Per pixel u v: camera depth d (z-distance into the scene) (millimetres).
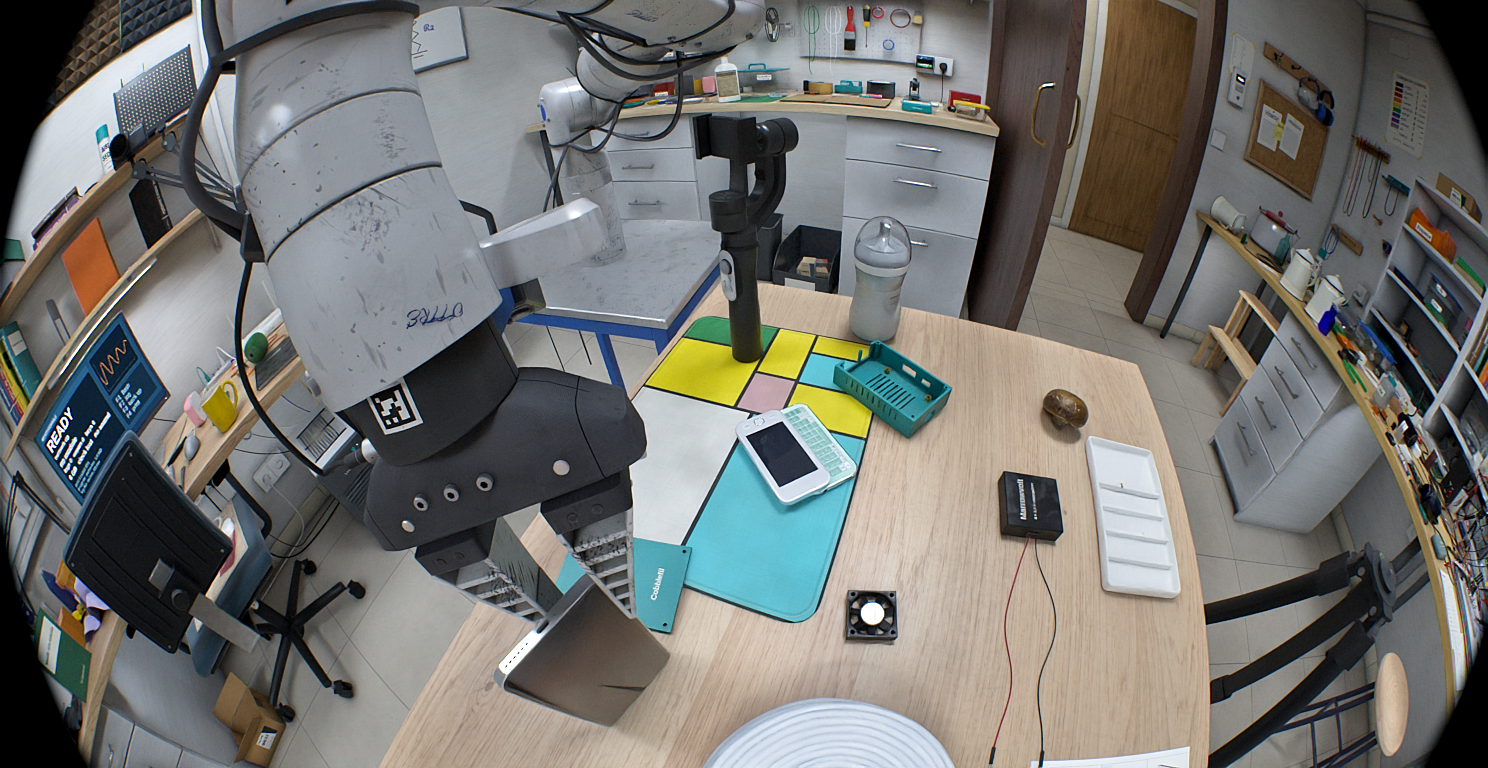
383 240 84
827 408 488
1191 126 1157
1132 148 2143
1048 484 371
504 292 200
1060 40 655
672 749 247
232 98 483
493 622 313
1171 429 1318
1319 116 546
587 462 144
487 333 126
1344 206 662
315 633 830
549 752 236
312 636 819
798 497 388
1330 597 539
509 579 160
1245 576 795
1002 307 1222
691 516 395
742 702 274
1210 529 966
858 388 481
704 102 1568
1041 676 257
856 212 1661
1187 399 1429
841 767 197
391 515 127
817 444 439
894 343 572
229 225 55
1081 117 2226
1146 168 2173
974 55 1447
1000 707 247
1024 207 1052
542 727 251
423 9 104
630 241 810
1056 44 687
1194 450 1222
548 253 133
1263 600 347
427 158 96
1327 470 619
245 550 563
